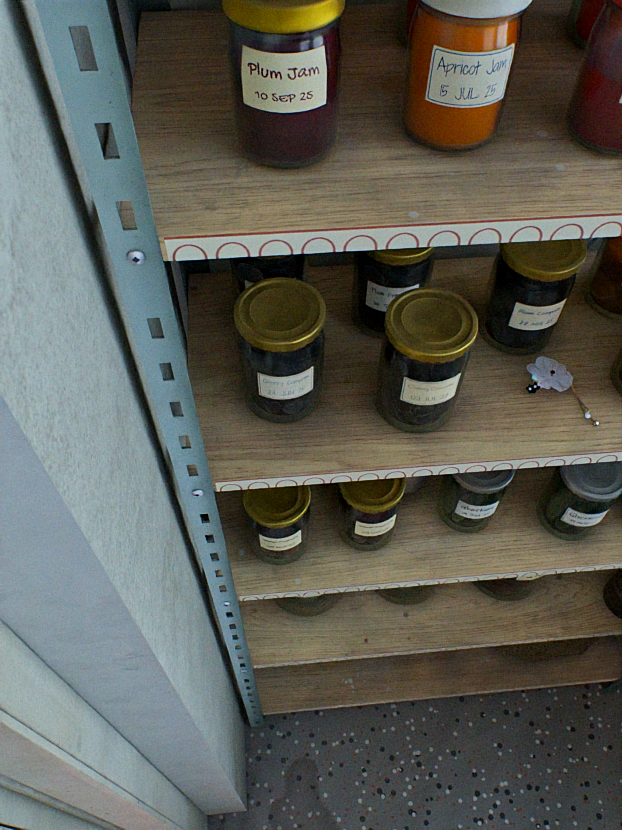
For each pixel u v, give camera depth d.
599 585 1.307
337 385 0.766
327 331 0.812
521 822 1.489
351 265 0.877
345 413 0.744
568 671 1.566
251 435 0.726
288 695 1.529
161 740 0.850
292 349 0.639
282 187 0.471
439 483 1.051
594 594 1.296
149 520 0.597
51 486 0.349
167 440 0.619
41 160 0.363
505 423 0.739
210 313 0.826
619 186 0.476
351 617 1.266
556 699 1.636
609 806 1.509
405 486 0.992
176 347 0.520
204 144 0.499
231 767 1.200
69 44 0.337
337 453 0.714
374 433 0.729
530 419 0.742
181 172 0.480
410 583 0.969
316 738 1.581
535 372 0.767
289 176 0.478
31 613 0.481
